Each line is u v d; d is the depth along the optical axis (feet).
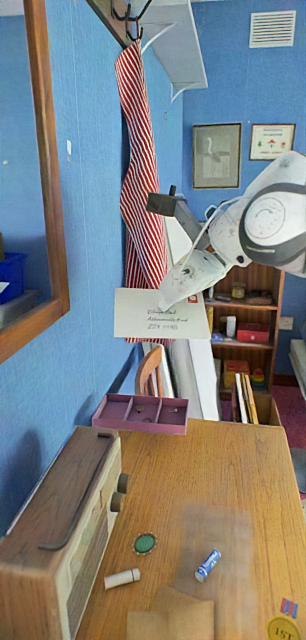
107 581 1.716
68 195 2.406
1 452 1.809
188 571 1.809
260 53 7.052
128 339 3.930
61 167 2.284
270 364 8.104
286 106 7.255
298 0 6.708
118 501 1.903
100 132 2.927
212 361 6.853
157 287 3.638
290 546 1.936
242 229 1.513
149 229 3.532
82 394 2.847
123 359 4.001
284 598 1.684
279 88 7.180
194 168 7.813
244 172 7.747
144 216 3.521
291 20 6.795
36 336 1.952
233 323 8.225
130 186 3.552
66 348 2.505
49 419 2.309
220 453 2.610
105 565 1.836
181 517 2.104
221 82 7.305
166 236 4.330
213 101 7.430
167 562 1.852
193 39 4.266
